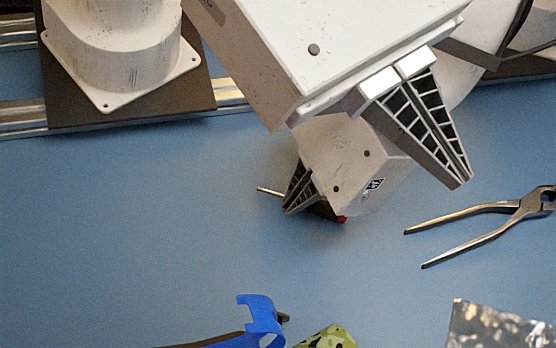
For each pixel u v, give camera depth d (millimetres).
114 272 855
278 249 895
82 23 869
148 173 919
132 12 845
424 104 476
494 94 1046
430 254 918
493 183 977
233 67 451
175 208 902
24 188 889
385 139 785
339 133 816
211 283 864
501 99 1044
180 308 846
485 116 1026
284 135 970
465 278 909
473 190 968
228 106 964
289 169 948
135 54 866
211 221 900
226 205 913
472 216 950
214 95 941
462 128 1012
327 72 421
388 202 944
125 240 875
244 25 423
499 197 969
